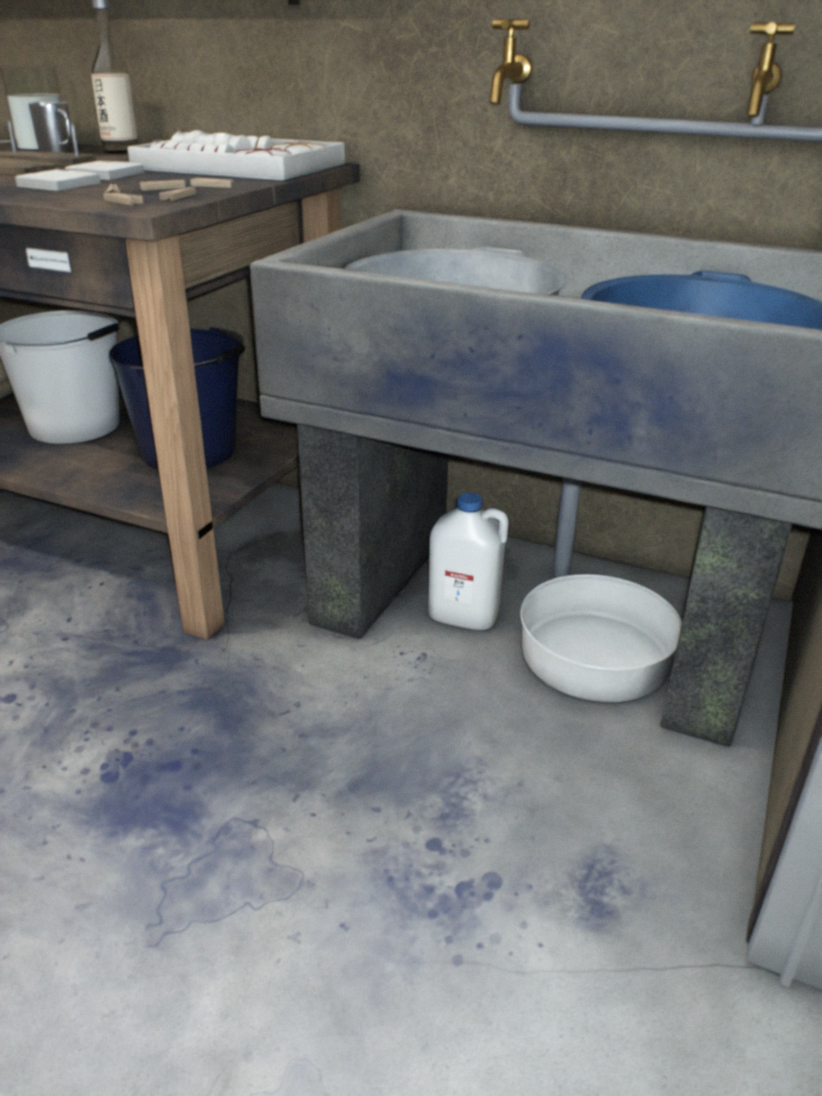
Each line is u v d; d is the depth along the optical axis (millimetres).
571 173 1619
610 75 1516
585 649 1677
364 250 1618
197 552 1593
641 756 1435
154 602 1800
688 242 1538
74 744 1443
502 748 1448
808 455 1127
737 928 1159
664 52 1466
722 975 1100
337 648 1676
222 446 1797
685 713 1456
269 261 1356
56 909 1172
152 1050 1011
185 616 1686
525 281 1615
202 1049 1013
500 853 1262
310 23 1692
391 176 1768
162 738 1459
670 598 1836
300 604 1802
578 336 1183
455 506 2078
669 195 1566
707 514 1277
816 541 1612
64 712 1509
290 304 1352
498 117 1628
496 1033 1034
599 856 1259
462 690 1574
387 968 1105
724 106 1466
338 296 1310
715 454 1178
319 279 1310
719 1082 986
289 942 1135
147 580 1874
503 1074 992
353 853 1260
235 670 1615
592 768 1410
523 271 1612
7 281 1480
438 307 1250
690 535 1857
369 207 1819
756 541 1263
